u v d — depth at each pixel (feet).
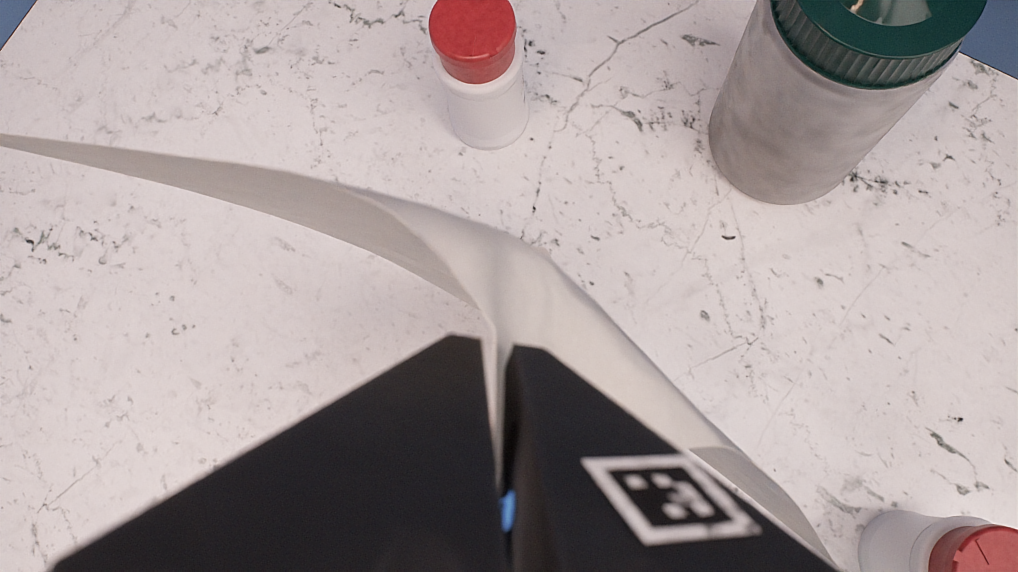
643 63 1.497
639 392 0.425
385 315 1.421
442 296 1.423
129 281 1.458
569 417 0.295
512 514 0.301
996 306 1.371
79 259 1.472
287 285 1.441
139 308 1.446
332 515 0.218
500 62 1.214
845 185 1.429
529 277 0.385
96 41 1.565
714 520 0.251
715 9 1.513
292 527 0.210
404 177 1.473
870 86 0.995
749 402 1.358
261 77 1.530
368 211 0.569
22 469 1.395
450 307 1.418
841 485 1.322
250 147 1.501
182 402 1.406
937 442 1.329
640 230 1.430
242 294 1.442
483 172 1.468
